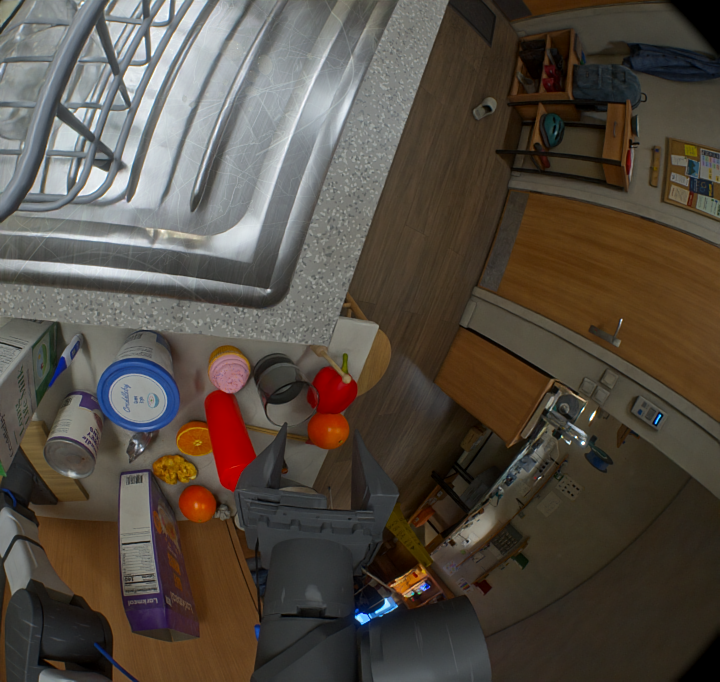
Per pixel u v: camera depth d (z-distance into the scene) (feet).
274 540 0.497
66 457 0.725
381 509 0.565
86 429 0.834
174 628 0.657
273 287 0.658
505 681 2.870
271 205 0.563
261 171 0.529
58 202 0.208
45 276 0.369
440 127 3.578
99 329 0.923
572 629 3.061
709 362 1.619
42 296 0.388
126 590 0.678
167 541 1.146
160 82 0.321
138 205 0.440
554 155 3.243
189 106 0.382
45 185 0.302
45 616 0.219
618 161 2.245
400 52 0.464
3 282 0.312
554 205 4.072
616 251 3.083
